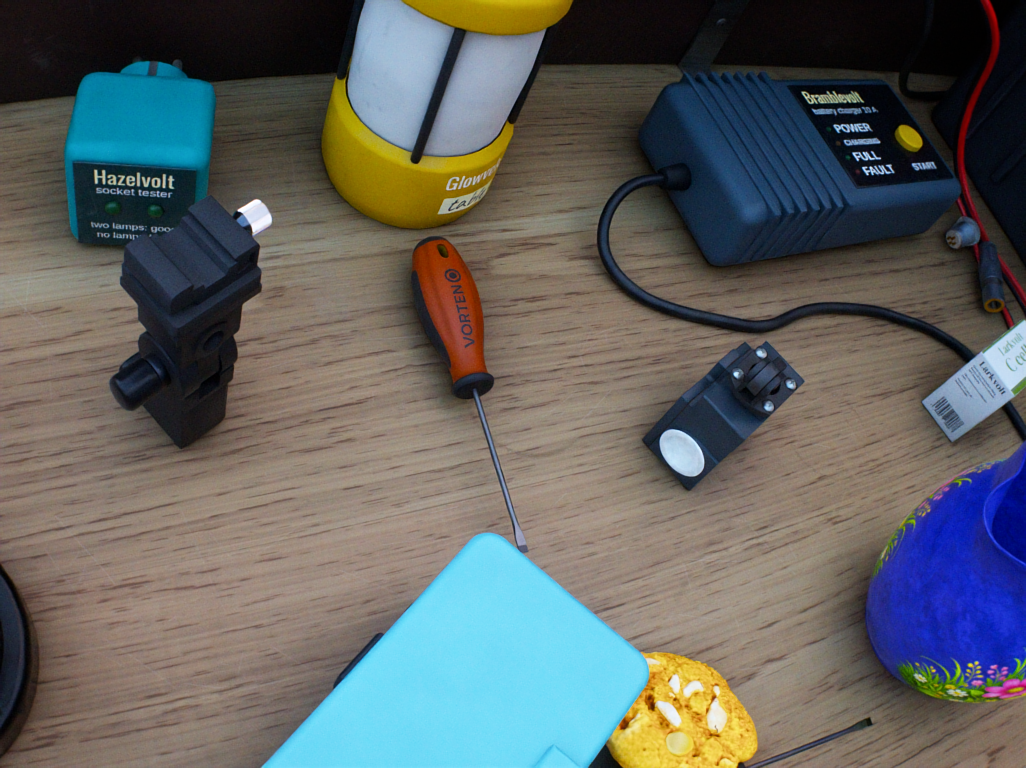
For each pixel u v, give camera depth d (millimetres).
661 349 461
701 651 385
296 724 322
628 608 385
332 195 449
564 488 406
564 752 256
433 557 372
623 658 277
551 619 277
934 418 495
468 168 420
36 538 326
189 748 306
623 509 409
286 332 404
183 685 317
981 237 593
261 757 312
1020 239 597
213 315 292
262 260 419
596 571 390
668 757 325
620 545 400
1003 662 329
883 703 396
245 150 448
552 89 536
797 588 414
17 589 301
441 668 259
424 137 396
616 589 388
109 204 369
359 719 245
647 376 450
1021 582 312
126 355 375
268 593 344
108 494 344
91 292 384
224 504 357
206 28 431
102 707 303
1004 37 576
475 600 273
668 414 408
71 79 423
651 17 537
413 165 411
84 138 348
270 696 325
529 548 386
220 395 349
